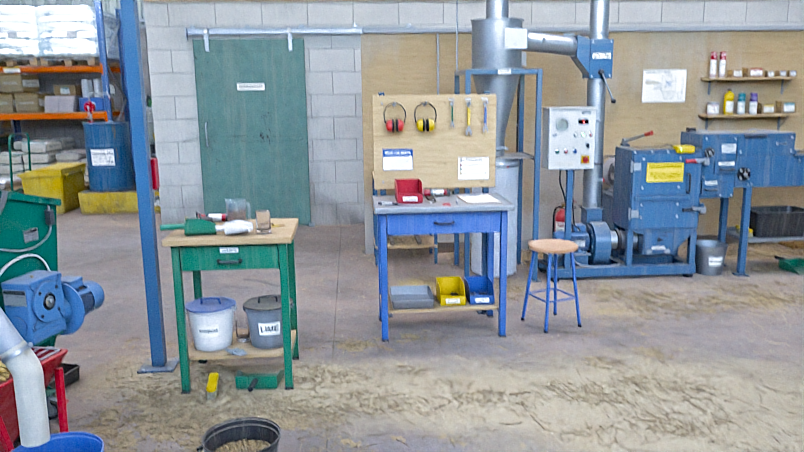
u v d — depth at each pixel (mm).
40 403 2048
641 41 6472
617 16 7891
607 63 5600
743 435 3163
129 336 4538
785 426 3241
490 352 4189
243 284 5709
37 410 2043
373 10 7686
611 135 6624
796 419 3307
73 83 11885
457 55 5860
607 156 6242
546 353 4162
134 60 3676
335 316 4880
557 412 3408
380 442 3145
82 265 6395
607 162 6499
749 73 6441
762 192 6844
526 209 6704
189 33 7561
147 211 3834
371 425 3304
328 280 5795
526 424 3291
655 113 6613
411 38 6316
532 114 6530
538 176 5525
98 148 8976
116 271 6168
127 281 5842
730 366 3933
